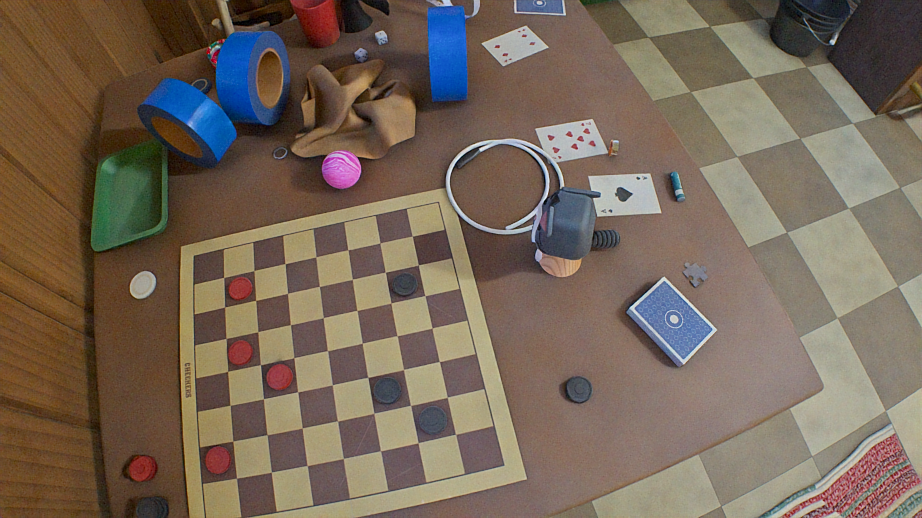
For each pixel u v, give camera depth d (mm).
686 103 1642
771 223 1438
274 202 650
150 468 497
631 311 564
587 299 584
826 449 1153
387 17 802
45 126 608
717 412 524
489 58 753
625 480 498
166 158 658
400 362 554
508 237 620
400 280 590
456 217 630
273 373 546
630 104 710
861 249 1395
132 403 539
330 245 618
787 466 1142
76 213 655
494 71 740
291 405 536
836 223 1436
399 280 590
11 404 429
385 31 786
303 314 580
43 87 617
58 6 685
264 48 627
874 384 1217
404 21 796
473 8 806
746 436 1181
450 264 603
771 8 1889
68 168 653
